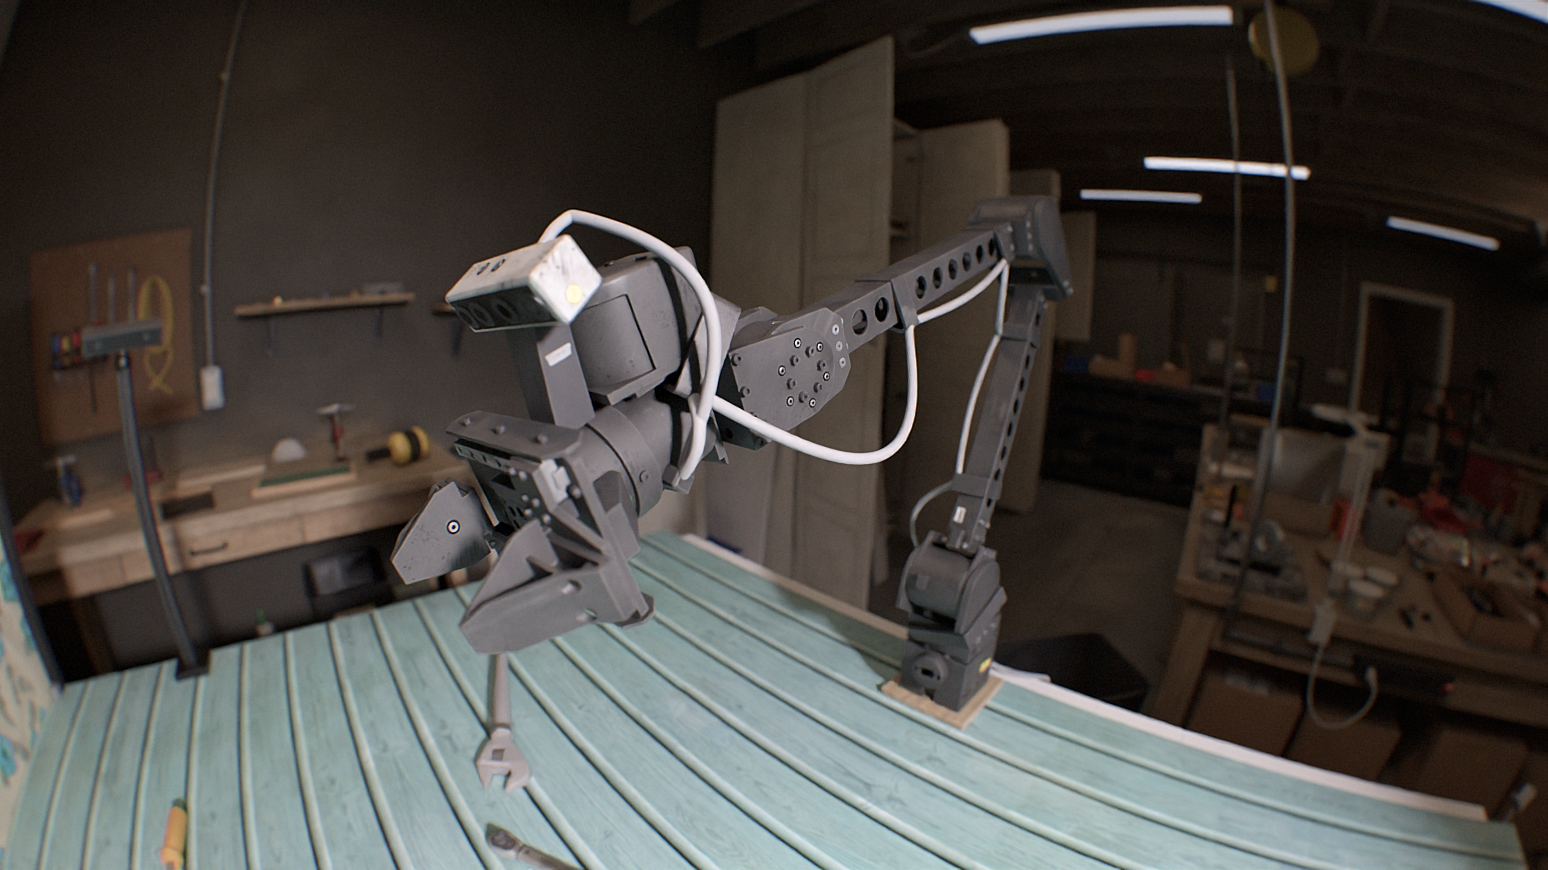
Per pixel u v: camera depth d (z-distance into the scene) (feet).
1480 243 7.419
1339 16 3.749
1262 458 4.807
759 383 0.987
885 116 6.013
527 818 1.384
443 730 1.681
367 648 2.054
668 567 3.202
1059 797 1.530
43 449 2.253
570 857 1.274
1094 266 17.617
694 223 8.515
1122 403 13.685
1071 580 9.281
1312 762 3.372
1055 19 5.886
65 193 1.993
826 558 7.958
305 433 4.841
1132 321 17.080
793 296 7.862
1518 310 7.548
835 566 7.802
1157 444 14.360
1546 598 2.078
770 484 8.491
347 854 1.052
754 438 1.003
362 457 4.644
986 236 1.631
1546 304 6.624
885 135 6.065
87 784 0.684
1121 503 13.507
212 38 2.830
